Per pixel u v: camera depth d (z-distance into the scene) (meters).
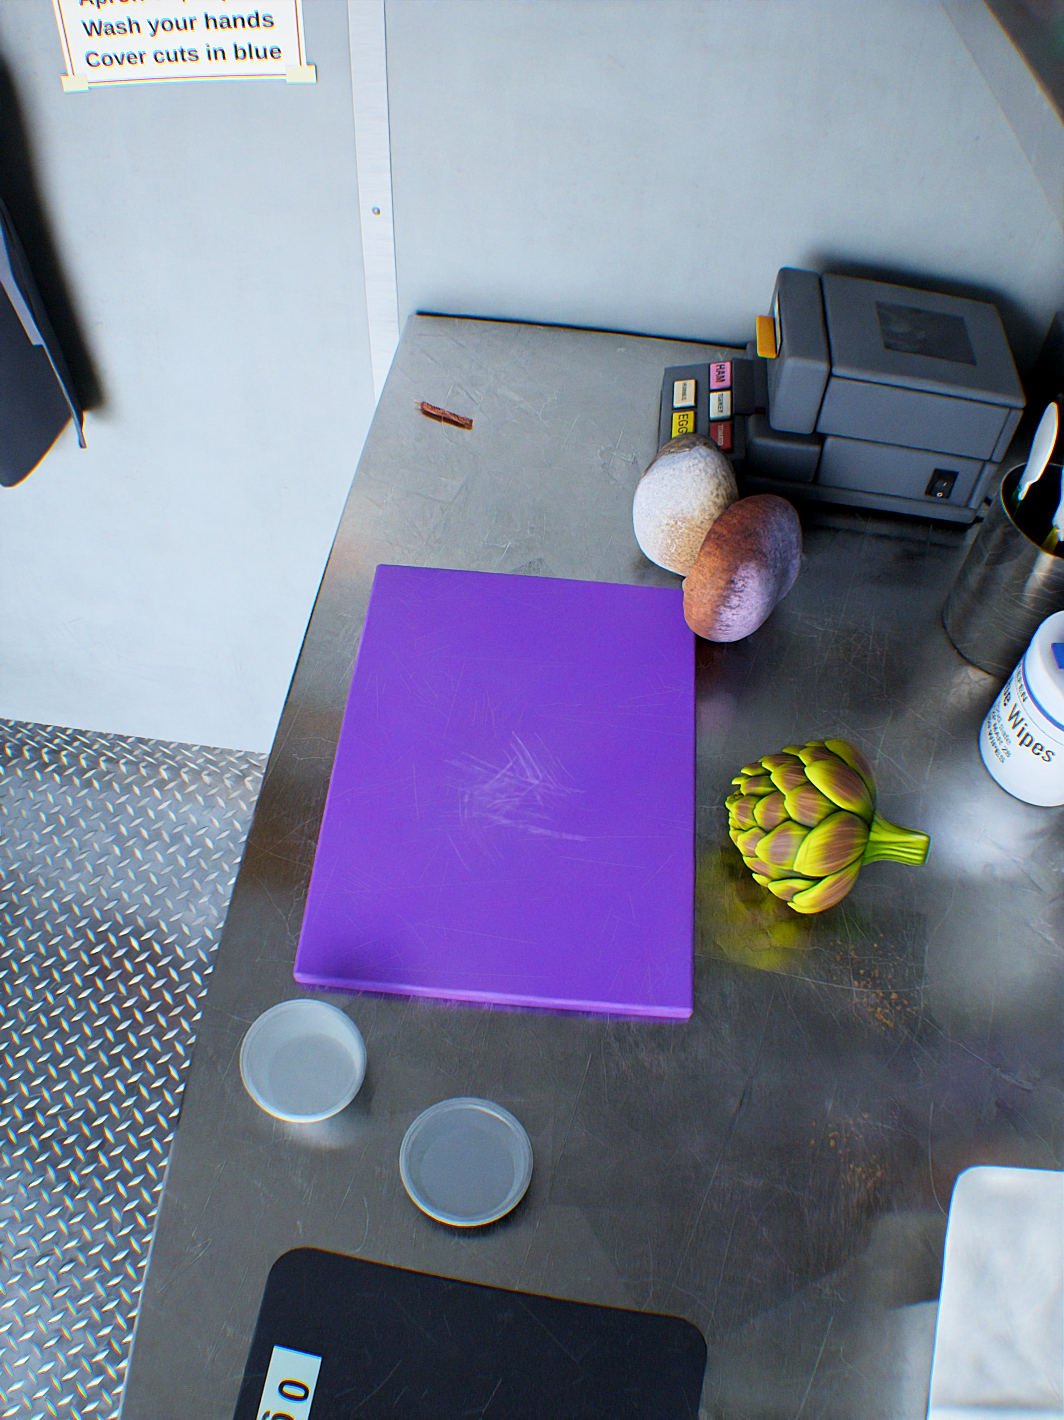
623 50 0.721
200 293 0.945
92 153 0.819
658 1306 0.505
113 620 1.383
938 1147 0.555
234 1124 0.548
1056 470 0.689
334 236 0.886
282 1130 0.548
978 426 0.734
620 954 0.602
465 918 0.610
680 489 0.705
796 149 0.773
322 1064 0.570
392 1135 0.551
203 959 1.525
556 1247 0.521
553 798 0.656
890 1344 0.493
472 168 0.821
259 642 1.390
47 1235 1.279
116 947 1.526
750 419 0.789
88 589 1.333
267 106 0.781
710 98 0.746
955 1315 0.445
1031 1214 0.471
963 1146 0.555
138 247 0.903
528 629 0.726
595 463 0.836
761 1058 0.583
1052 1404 0.418
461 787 0.657
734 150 0.782
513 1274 0.512
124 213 0.872
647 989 0.591
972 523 0.825
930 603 0.774
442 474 0.822
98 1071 1.418
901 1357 0.489
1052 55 0.383
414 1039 0.582
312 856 0.640
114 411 1.076
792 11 0.676
